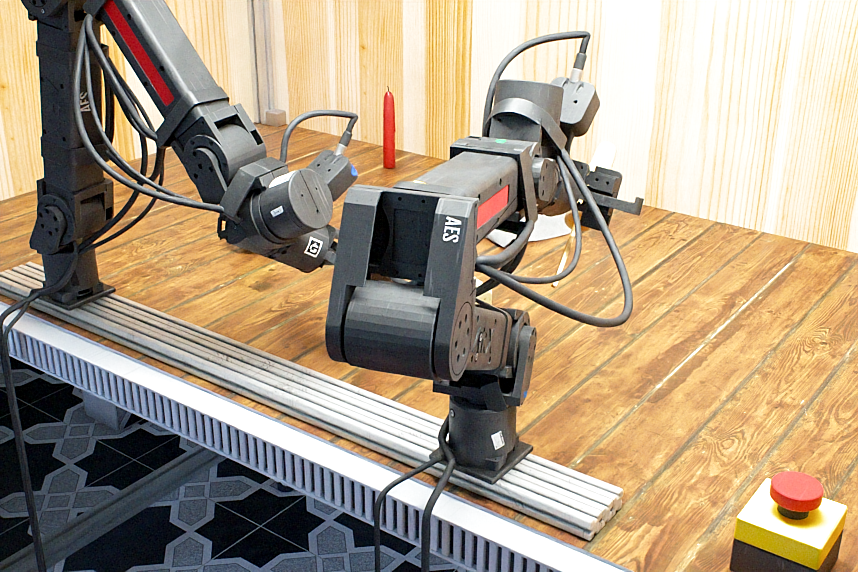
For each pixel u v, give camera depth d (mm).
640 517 942
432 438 1018
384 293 695
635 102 1619
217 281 1394
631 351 1225
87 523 1921
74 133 1177
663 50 1565
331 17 1913
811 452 1038
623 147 1656
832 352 1226
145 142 1203
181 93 1069
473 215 686
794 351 1228
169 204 1655
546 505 925
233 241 1095
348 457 1030
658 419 1091
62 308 1268
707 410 1108
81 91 1165
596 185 1051
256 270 1427
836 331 1275
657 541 911
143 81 1089
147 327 1226
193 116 1071
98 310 1266
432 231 681
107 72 1081
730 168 1565
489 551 925
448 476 936
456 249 676
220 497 2364
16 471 2450
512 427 962
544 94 952
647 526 930
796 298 1358
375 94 1912
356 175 1155
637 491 977
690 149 1592
